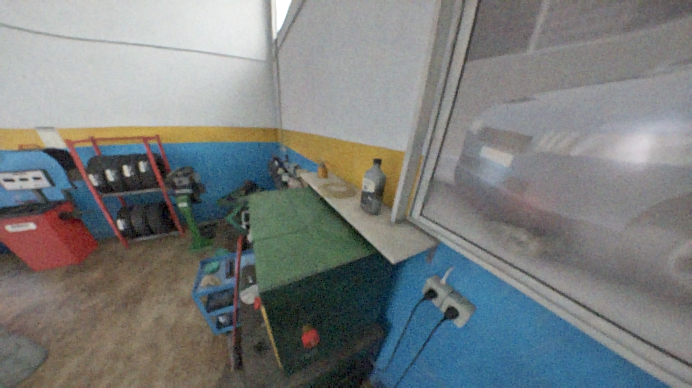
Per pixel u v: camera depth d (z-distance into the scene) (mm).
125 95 2110
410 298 782
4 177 1635
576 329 316
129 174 2103
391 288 900
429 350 717
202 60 2356
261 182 3571
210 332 1571
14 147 1753
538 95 316
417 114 483
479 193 453
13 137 1721
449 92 467
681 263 199
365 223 656
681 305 202
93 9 1643
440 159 537
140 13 1844
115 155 2106
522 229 379
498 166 404
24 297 1554
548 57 289
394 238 576
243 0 2258
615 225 251
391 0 595
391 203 801
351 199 865
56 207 1881
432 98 487
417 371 804
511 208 393
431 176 572
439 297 583
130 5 1772
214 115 2723
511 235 400
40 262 1843
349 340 818
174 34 2089
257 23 2456
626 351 240
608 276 263
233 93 2717
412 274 749
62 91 1786
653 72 197
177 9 1991
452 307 536
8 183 1666
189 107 2523
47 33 1549
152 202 2793
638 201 226
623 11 206
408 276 774
